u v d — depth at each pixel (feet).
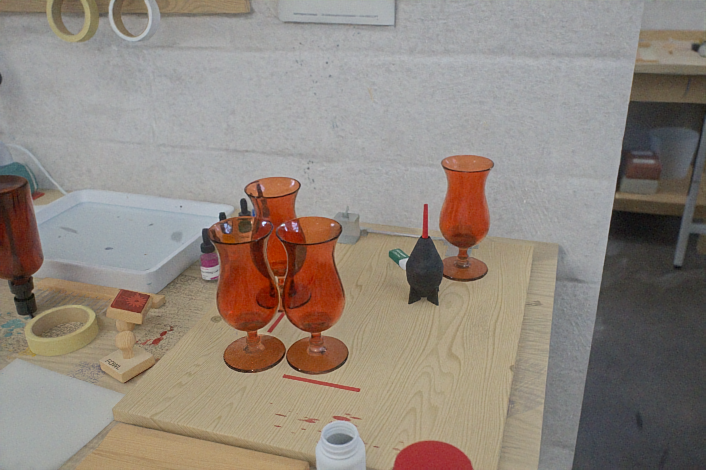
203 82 4.063
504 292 3.130
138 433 2.303
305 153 4.046
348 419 2.345
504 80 3.464
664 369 7.190
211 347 2.787
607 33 3.214
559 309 3.946
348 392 2.484
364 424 2.319
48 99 4.526
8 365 2.805
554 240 3.757
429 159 3.799
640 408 6.626
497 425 2.292
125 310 2.912
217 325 2.944
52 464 2.271
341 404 2.421
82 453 2.320
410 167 3.862
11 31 4.377
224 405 2.437
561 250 3.769
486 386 2.490
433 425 2.303
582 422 6.468
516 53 3.398
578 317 3.927
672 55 9.141
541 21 3.285
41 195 4.696
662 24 10.339
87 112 4.453
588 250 3.715
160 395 2.503
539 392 2.542
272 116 4.008
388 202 4.008
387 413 2.368
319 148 3.996
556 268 3.464
